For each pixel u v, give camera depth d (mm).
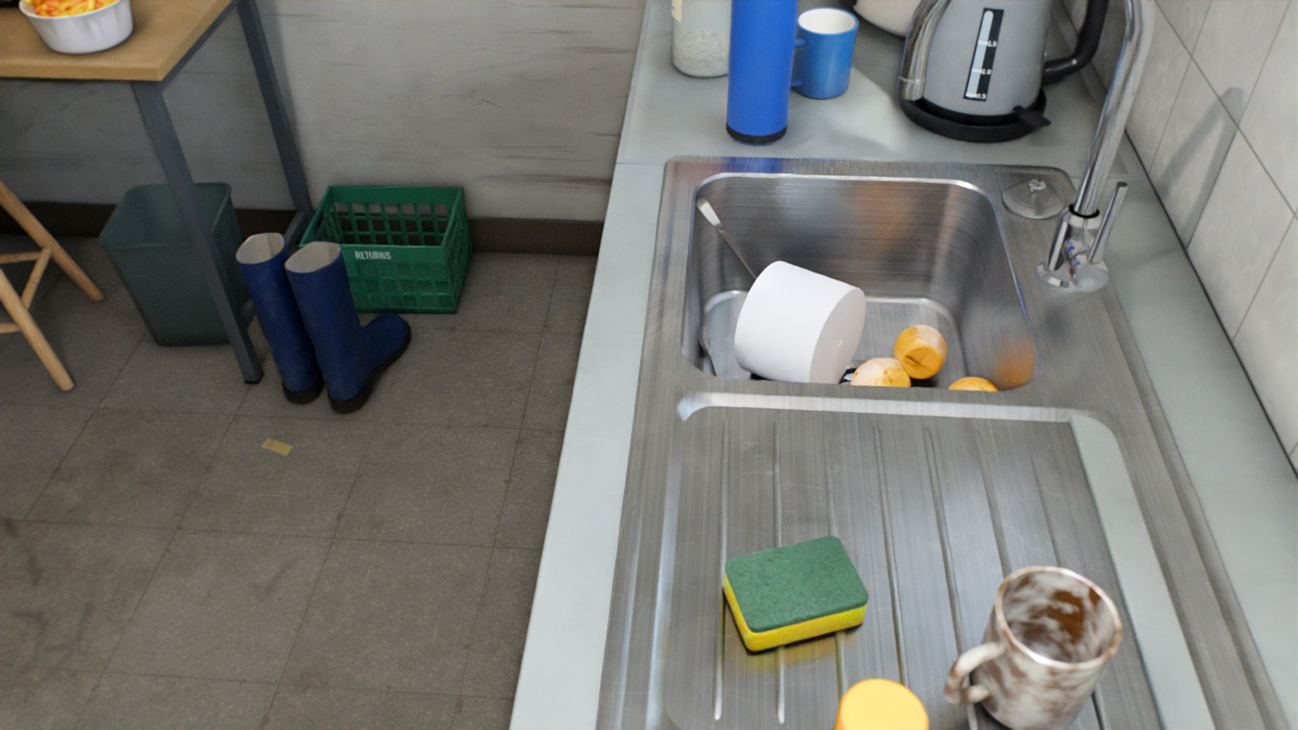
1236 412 947
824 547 805
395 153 2414
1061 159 1263
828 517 867
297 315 2078
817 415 956
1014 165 1247
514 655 1750
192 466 2070
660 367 997
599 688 752
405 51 2238
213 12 1905
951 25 1240
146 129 2423
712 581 824
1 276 2083
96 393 2227
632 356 1012
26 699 1701
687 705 746
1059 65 1300
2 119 2435
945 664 767
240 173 2486
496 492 2011
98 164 2501
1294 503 869
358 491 2017
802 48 1340
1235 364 994
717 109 1361
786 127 1304
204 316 2272
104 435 2136
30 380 2259
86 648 1770
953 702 707
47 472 2063
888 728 433
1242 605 797
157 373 2271
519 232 2529
